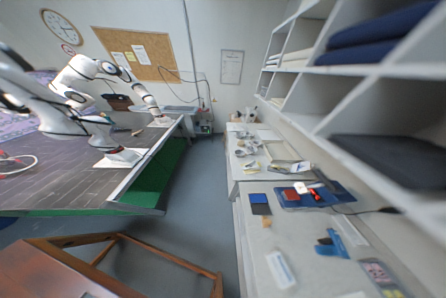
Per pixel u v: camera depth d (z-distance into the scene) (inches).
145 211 34.92
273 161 33.02
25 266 17.77
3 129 35.06
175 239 41.50
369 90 9.63
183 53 55.56
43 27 46.97
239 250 37.43
